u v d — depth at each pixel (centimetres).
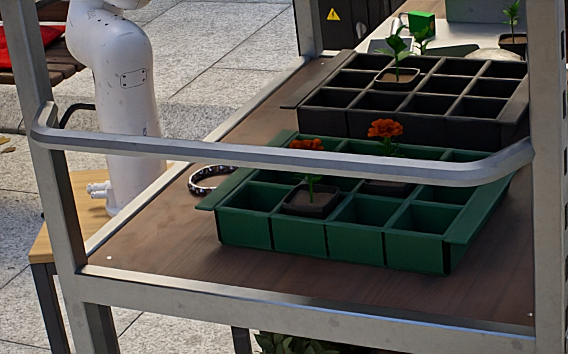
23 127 427.5
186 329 297.5
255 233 123.5
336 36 315.4
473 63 154.8
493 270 115.2
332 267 119.5
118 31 179.2
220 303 117.0
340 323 111.7
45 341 299.6
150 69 184.2
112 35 178.9
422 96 146.0
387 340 110.2
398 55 150.2
